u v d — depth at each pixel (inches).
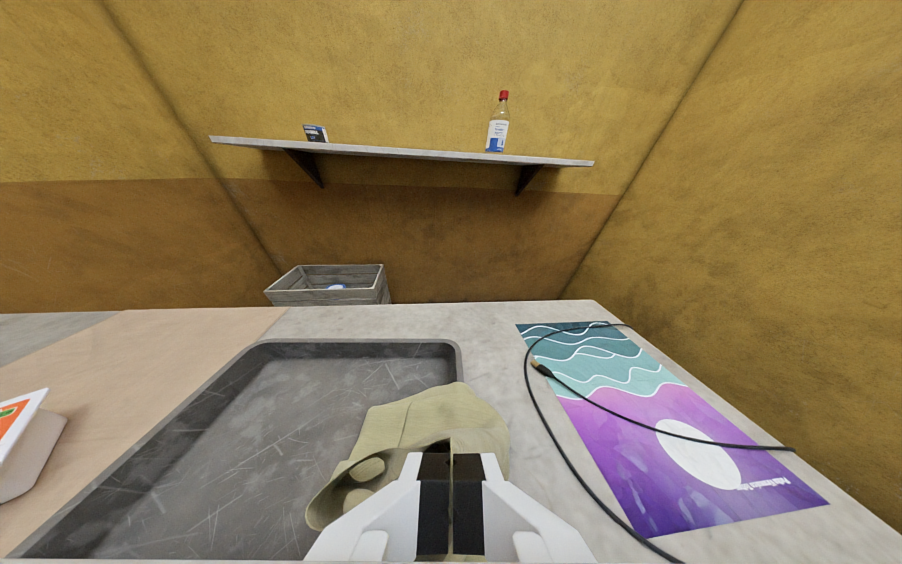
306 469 7.78
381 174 38.50
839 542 6.86
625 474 8.18
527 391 11.18
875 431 20.29
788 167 24.90
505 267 57.43
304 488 7.32
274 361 11.85
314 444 8.49
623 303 46.34
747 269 28.24
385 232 46.64
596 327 16.33
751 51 27.56
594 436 9.34
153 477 7.14
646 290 41.39
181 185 30.94
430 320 16.17
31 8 19.36
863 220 20.67
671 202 36.89
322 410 9.69
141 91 26.77
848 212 21.40
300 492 7.22
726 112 29.95
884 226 19.72
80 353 11.94
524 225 48.90
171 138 29.83
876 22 19.91
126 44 25.50
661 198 38.45
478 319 16.57
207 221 34.51
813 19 23.13
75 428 8.66
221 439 8.49
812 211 23.40
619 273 47.18
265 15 25.29
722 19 29.24
